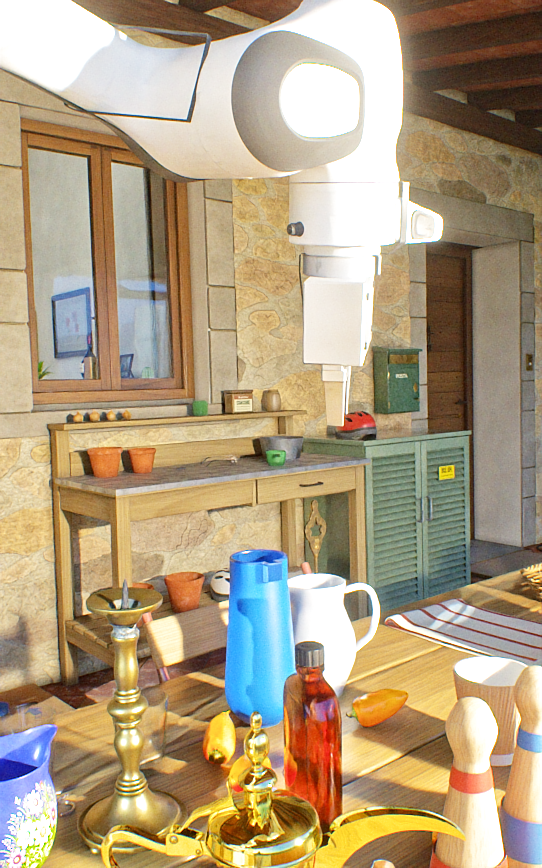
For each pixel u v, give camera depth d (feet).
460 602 5.235
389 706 3.459
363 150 1.833
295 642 3.736
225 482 9.799
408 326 14.987
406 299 14.972
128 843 2.524
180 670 10.851
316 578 3.994
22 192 10.007
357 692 3.870
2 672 10.031
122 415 10.687
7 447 9.973
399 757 3.218
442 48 12.061
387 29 1.783
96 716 3.676
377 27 1.763
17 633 10.138
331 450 12.656
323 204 1.875
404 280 14.869
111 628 9.925
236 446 12.045
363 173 1.847
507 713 3.026
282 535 12.959
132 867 2.483
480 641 4.508
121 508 8.962
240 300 12.315
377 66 1.780
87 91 1.722
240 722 3.572
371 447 12.131
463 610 5.114
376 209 1.884
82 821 2.667
